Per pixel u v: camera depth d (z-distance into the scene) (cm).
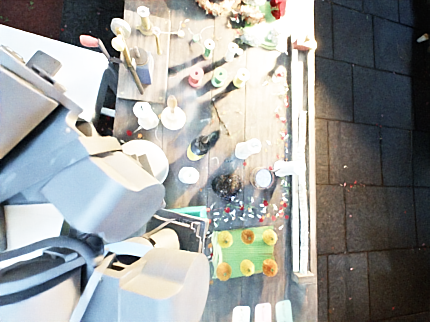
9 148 10.7
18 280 10.3
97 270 12.8
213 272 58.3
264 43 68.9
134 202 12.4
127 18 56.9
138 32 57.3
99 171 10.7
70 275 11.9
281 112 69.1
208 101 62.8
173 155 58.5
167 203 56.9
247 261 58.8
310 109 69.0
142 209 14.0
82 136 11.6
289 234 65.7
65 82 51.6
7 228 45.8
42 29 116.5
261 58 69.0
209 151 61.5
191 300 13.9
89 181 10.6
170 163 58.1
